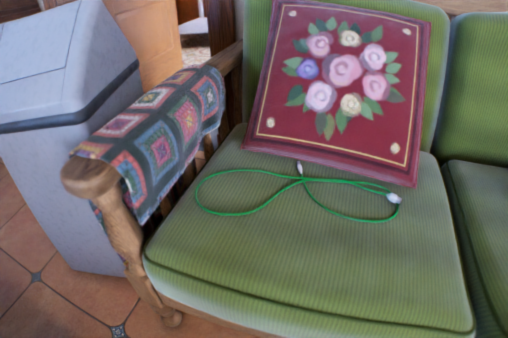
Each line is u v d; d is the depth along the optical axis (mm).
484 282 362
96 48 559
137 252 523
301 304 394
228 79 1182
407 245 433
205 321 768
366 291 377
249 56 797
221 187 596
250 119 664
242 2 984
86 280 876
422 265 393
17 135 549
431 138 717
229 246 474
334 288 393
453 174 596
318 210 537
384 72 522
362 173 598
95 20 537
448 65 637
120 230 481
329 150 583
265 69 632
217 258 453
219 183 607
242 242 481
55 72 508
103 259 821
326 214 526
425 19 570
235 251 466
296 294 399
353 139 552
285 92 598
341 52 545
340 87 545
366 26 536
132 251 509
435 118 688
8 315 727
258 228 508
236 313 431
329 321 375
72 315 755
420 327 326
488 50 526
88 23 522
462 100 608
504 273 351
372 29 532
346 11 565
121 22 1750
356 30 539
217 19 1042
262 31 749
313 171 619
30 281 845
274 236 492
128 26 1831
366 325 356
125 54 716
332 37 554
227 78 1182
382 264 409
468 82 578
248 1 737
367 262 417
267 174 623
